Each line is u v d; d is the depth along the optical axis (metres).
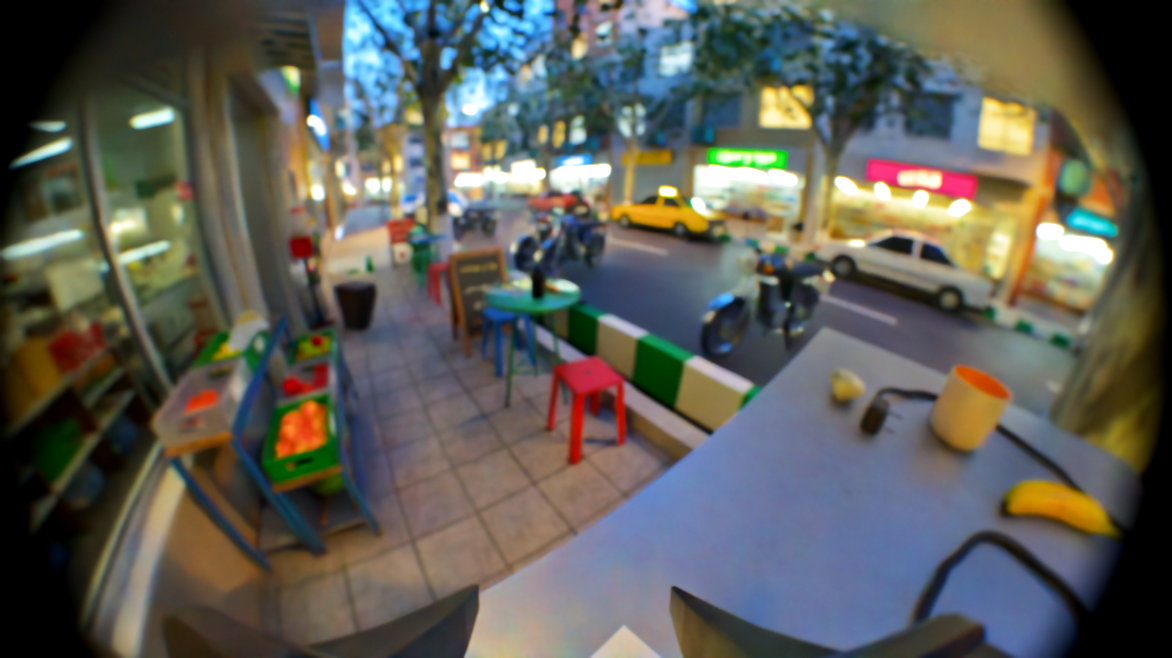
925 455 0.235
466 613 0.073
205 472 0.710
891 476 0.221
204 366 0.776
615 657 0.127
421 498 1.297
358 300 2.701
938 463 0.221
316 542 0.908
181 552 0.446
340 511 1.048
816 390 0.362
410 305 3.579
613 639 0.136
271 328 1.314
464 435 1.713
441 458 1.539
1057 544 0.093
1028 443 0.206
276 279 2.346
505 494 1.371
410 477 1.400
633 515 0.218
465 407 1.944
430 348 2.631
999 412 0.191
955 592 0.110
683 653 0.068
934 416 0.262
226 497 0.781
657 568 0.178
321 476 0.871
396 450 1.552
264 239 2.167
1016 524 0.130
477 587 0.086
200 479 0.668
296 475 0.827
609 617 0.149
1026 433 0.221
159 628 0.252
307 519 0.975
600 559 0.185
